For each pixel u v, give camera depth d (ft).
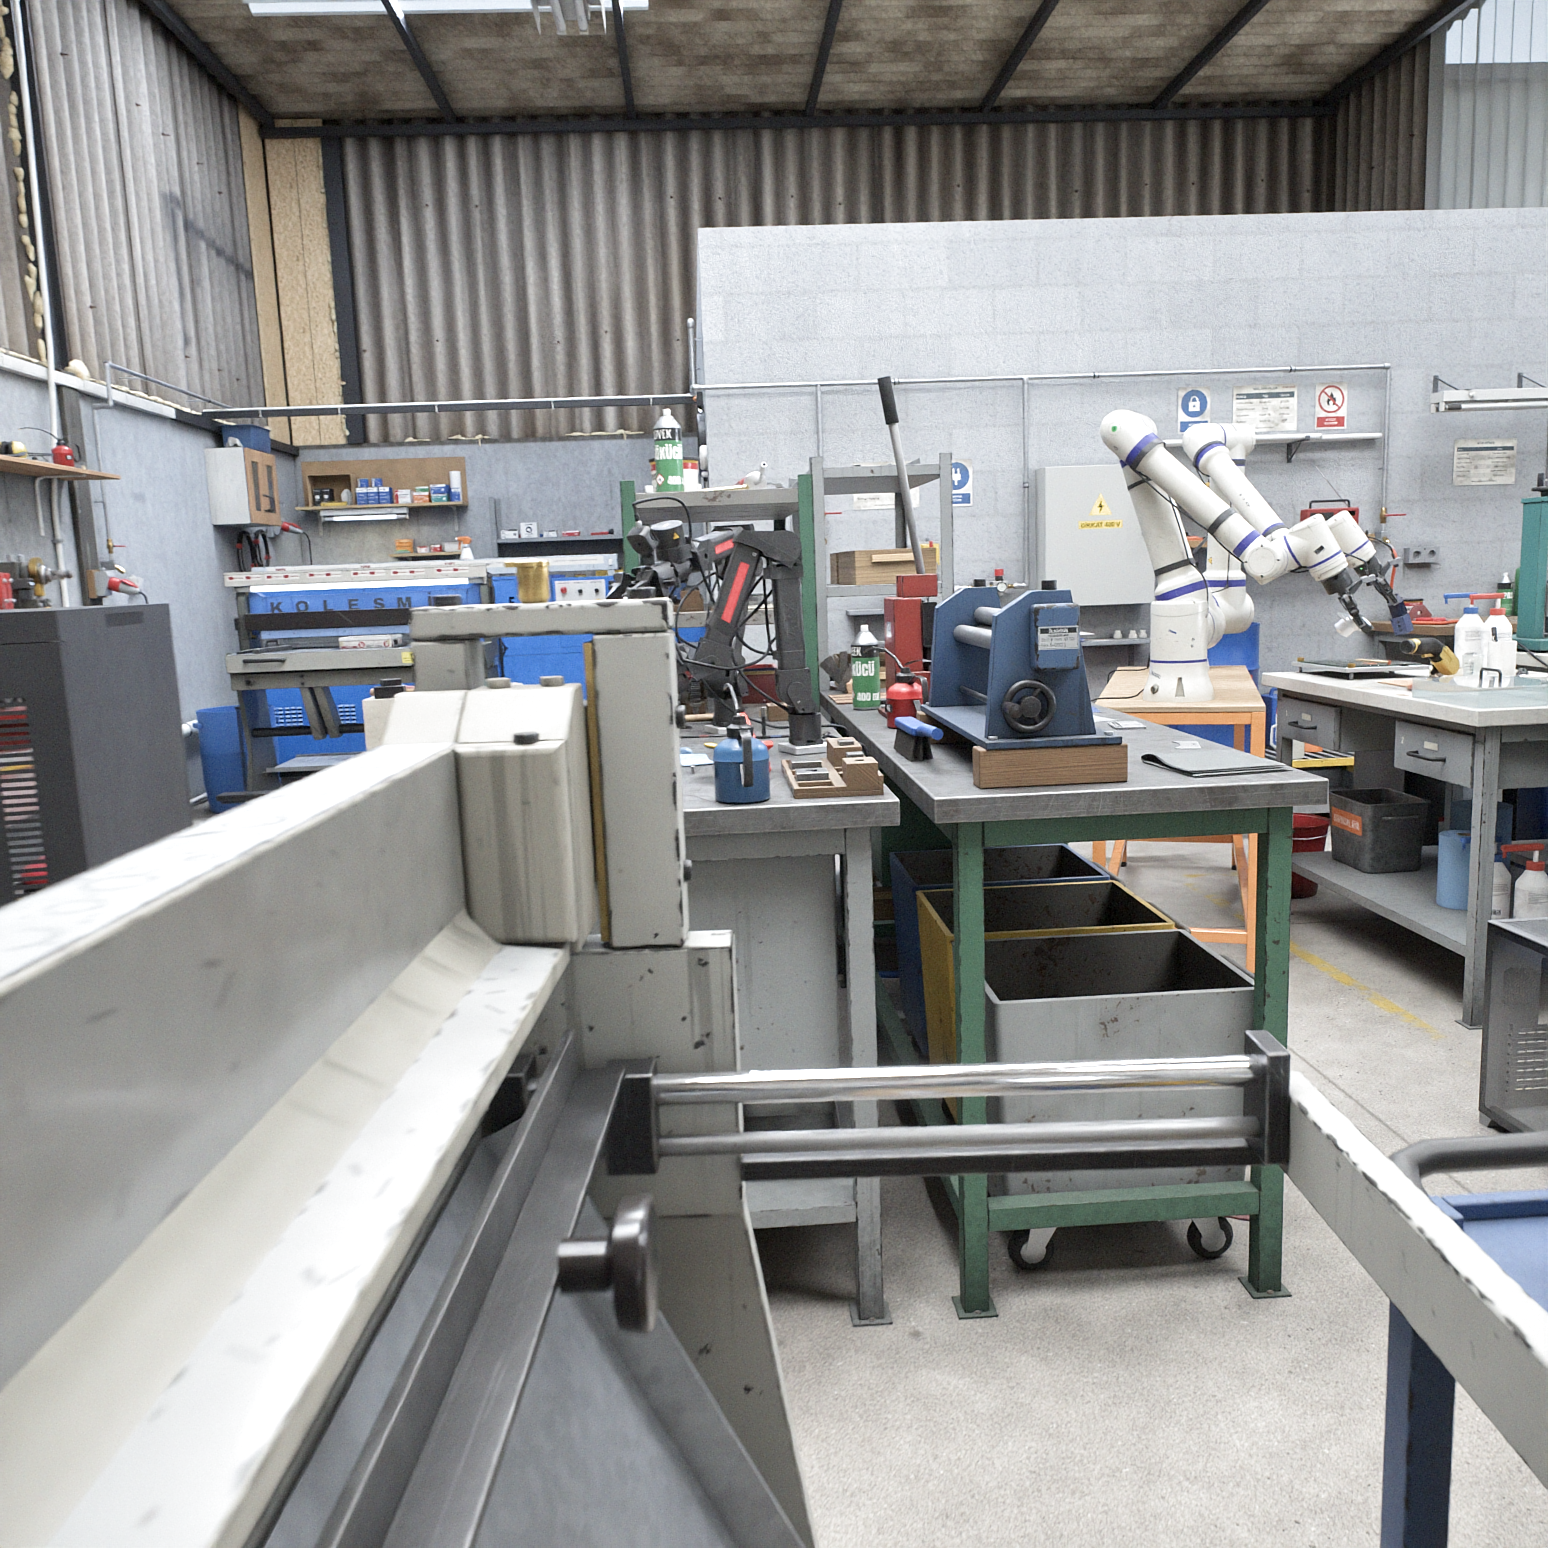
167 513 23.965
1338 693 12.400
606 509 32.425
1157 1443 5.842
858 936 6.539
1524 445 19.975
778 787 6.828
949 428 19.425
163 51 25.134
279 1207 1.402
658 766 2.676
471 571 20.899
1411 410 19.790
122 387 22.356
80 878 1.378
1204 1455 5.753
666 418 10.288
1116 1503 5.481
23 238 19.475
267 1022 1.503
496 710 2.492
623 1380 2.685
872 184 31.857
